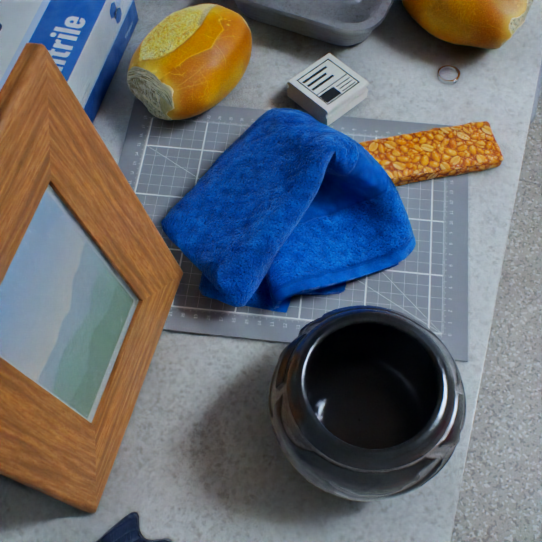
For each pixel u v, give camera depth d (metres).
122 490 0.519
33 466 0.424
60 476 0.455
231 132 0.652
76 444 0.467
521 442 1.432
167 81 0.609
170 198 0.622
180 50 0.613
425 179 0.623
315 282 0.557
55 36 0.617
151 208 0.618
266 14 0.691
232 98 0.672
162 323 0.562
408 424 0.525
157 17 0.718
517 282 1.584
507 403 1.466
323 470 0.447
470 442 1.433
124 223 0.479
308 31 0.690
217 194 0.584
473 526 1.364
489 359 1.508
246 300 0.553
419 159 0.620
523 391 1.477
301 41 0.702
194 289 0.584
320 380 0.538
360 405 0.537
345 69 0.655
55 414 0.437
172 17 0.631
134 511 0.512
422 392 0.523
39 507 0.514
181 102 0.614
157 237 0.529
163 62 0.611
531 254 1.614
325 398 0.537
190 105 0.619
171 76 0.609
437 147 0.625
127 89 0.678
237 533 0.505
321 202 0.586
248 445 0.532
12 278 0.385
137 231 0.499
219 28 0.626
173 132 0.653
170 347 0.566
